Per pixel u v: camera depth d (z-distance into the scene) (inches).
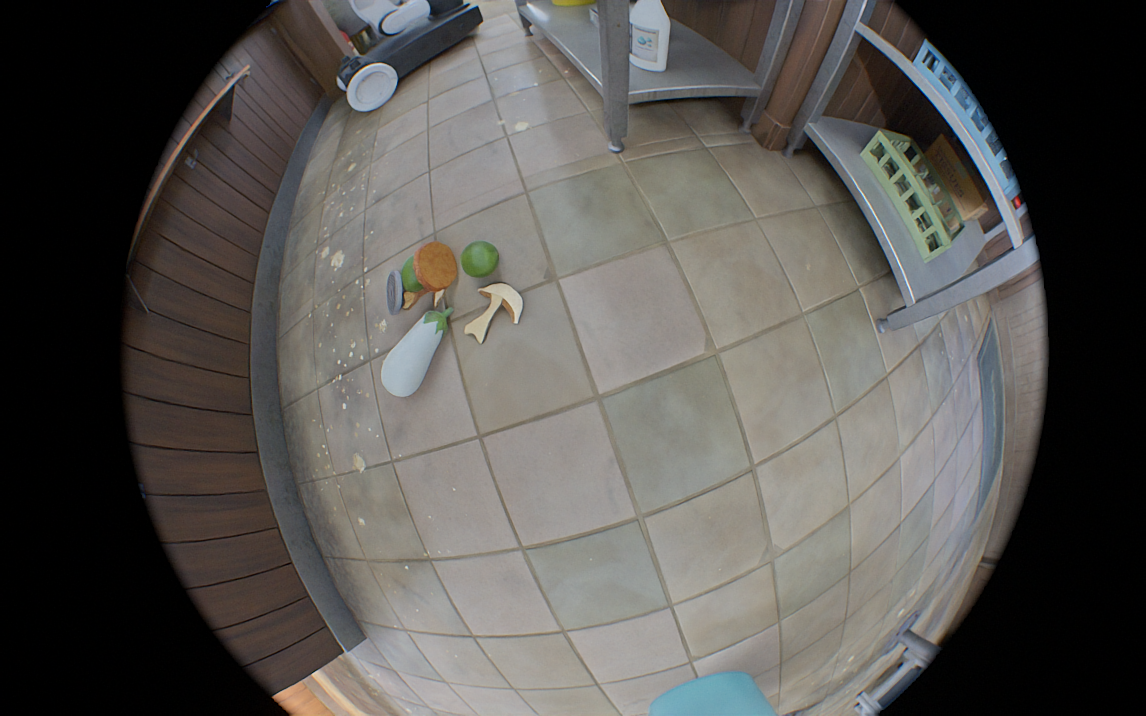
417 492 18.40
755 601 14.97
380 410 19.65
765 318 18.64
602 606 16.11
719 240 19.84
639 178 21.16
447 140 23.90
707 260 19.65
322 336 21.33
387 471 18.81
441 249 19.32
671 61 16.29
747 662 13.39
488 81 25.79
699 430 17.85
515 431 18.69
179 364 7.01
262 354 19.41
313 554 16.69
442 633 16.08
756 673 12.78
